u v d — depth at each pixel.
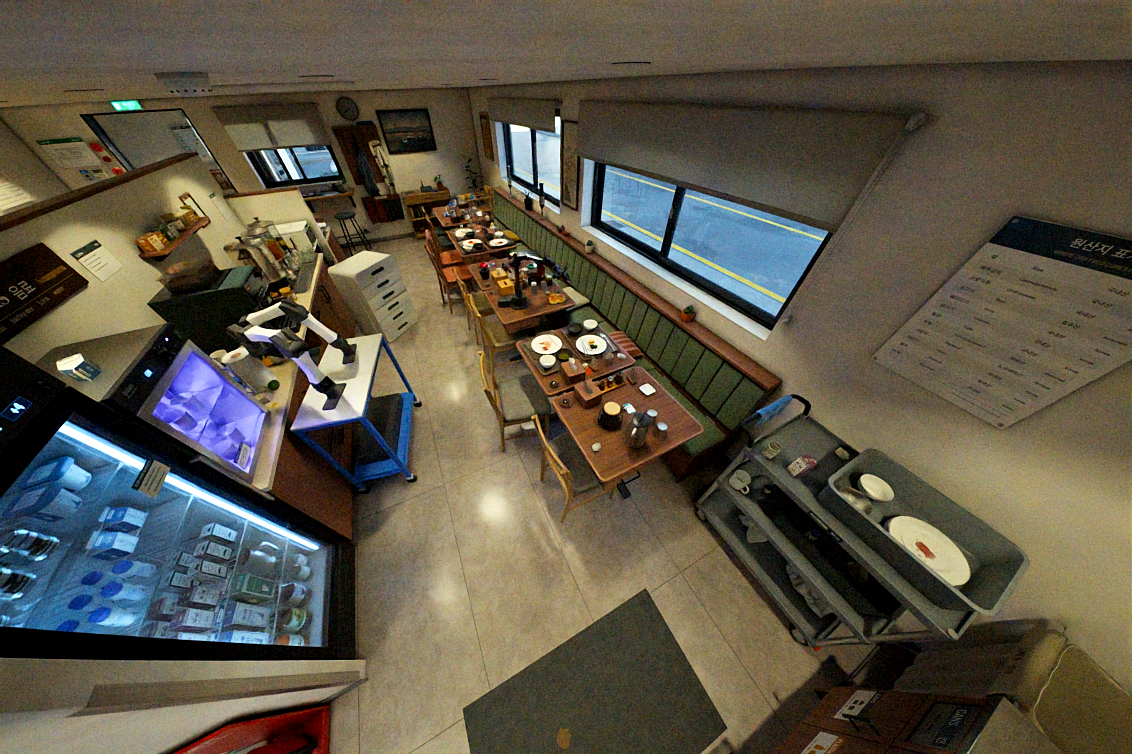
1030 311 0.865
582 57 0.683
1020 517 1.011
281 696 1.041
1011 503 1.021
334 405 1.619
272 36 0.341
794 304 1.469
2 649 0.509
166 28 0.277
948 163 0.924
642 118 1.861
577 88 2.417
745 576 1.724
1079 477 0.878
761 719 1.322
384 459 2.063
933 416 1.139
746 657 1.474
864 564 1.060
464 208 4.727
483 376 1.869
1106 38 0.389
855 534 1.131
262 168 4.501
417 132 4.904
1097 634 0.926
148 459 0.874
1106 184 0.714
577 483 1.693
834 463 1.347
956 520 1.080
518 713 1.348
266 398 1.577
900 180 1.027
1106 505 0.848
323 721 1.303
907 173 1.008
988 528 1.014
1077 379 0.827
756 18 0.310
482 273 2.878
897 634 1.039
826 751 0.994
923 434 1.181
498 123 4.290
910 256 1.064
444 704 1.374
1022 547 1.026
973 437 1.058
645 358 2.489
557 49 0.537
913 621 1.415
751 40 0.458
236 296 1.689
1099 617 0.914
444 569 1.774
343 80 1.418
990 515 1.076
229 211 2.780
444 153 5.251
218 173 6.088
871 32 0.387
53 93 1.241
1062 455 0.895
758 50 0.585
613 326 2.826
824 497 1.189
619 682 1.417
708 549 1.831
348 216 4.789
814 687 1.391
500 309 2.544
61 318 1.241
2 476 0.581
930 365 1.094
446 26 0.325
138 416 0.895
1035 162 0.791
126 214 1.708
